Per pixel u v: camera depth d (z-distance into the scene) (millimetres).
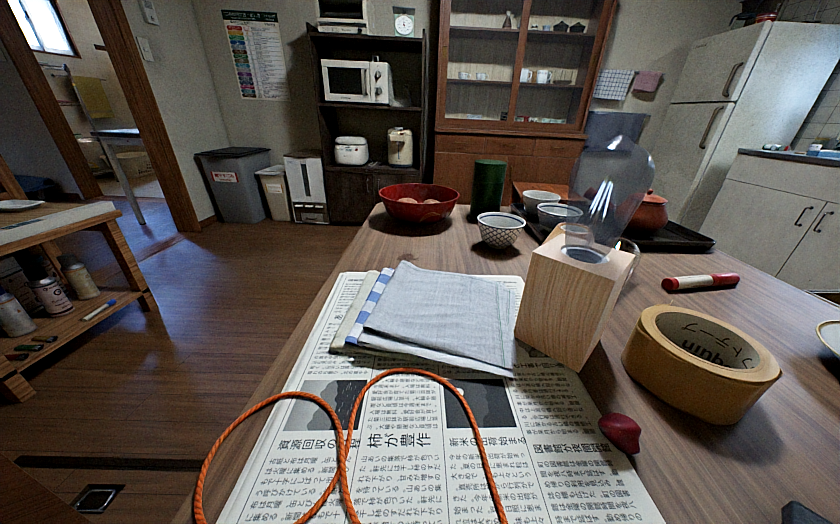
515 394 267
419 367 291
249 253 2044
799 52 1839
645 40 2335
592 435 236
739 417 252
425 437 228
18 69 2424
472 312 348
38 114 2580
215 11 2249
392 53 2358
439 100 2230
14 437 889
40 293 1142
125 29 1729
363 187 2412
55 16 3243
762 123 2029
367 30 1985
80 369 1120
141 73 1832
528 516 186
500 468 210
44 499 272
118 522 723
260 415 241
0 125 2621
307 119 2600
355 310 353
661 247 582
